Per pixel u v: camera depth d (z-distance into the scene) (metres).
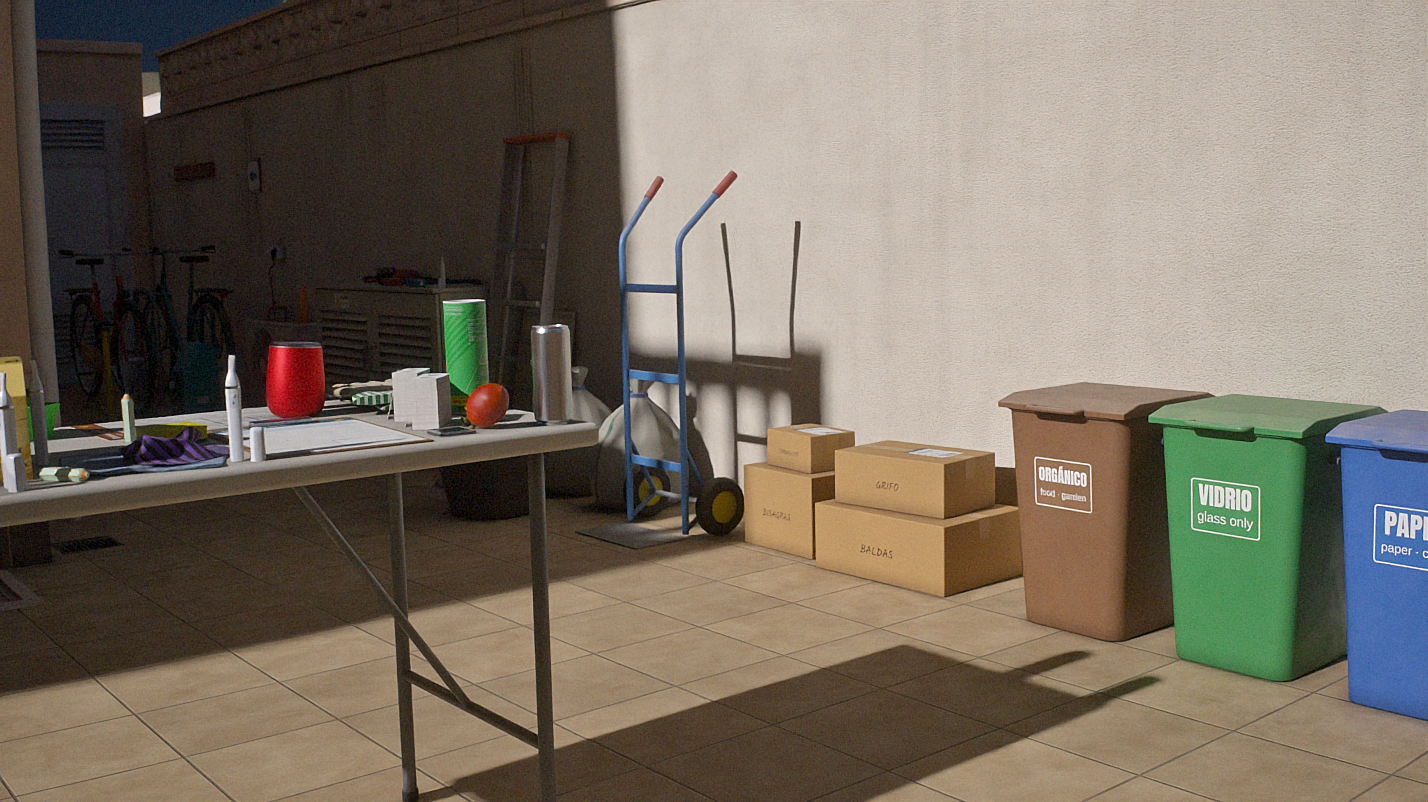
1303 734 2.719
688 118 5.129
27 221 4.431
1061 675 3.116
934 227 4.244
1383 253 3.186
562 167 5.705
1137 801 2.427
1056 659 3.231
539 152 5.947
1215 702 2.918
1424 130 3.081
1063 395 3.425
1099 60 3.732
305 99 7.785
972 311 4.160
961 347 4.207
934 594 3.807
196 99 9.314
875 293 4.467
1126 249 3.724
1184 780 2.513
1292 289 3.371
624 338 4.734
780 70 4.715
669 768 2.620
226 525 4.948
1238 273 3.478
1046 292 3.942
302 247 8.021
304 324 7.415
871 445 4.181
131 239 10.077
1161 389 3.505
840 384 4.635
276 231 8.301
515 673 3.207
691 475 5.332
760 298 4.911
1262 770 2.546
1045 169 3.904
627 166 5.458
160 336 9.229
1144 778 2.527
